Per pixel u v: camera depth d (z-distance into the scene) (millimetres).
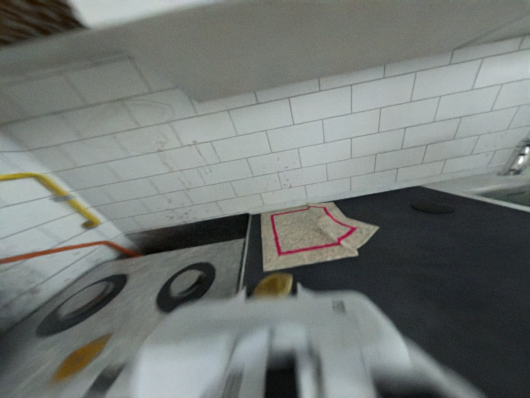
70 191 552
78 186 550
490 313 206
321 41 261
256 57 271
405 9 223
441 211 432
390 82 441
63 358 276
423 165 594
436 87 456
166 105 437
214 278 391
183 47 214
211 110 450
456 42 366
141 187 568
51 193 503
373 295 256
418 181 626
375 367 87
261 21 195
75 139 468
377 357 89
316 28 227
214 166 542
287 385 54
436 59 420
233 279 377
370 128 507
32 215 450
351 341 97
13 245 404
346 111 475
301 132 500
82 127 452
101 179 541
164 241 719
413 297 242
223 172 557
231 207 643
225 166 545
